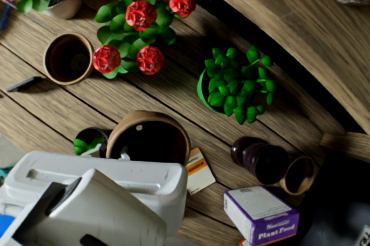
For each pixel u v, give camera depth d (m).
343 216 1.035
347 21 0.119
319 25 0.114
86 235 0.099
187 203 0.549
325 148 0.608
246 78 0.385
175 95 0.535
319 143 0.622
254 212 0.434
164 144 0.333
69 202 0.096
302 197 0.619
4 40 0.452
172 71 0.531
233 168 0.569
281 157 0.460
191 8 0.299
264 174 0.478
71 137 0.493
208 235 0.564
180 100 0.537
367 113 0.125
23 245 0.090
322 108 0.514
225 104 0.393
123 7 0.343
